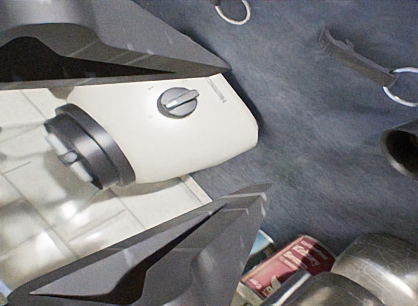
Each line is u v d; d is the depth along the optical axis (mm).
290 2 314
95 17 89
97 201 698
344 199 432
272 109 420
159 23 110
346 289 374
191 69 128
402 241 401
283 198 534
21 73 109
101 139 404
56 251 662
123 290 115
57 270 115
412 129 274
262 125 455
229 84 450
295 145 432
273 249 659
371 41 284
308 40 324
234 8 364
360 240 428
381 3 262
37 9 73
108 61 103
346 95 332
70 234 675
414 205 360
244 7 354
